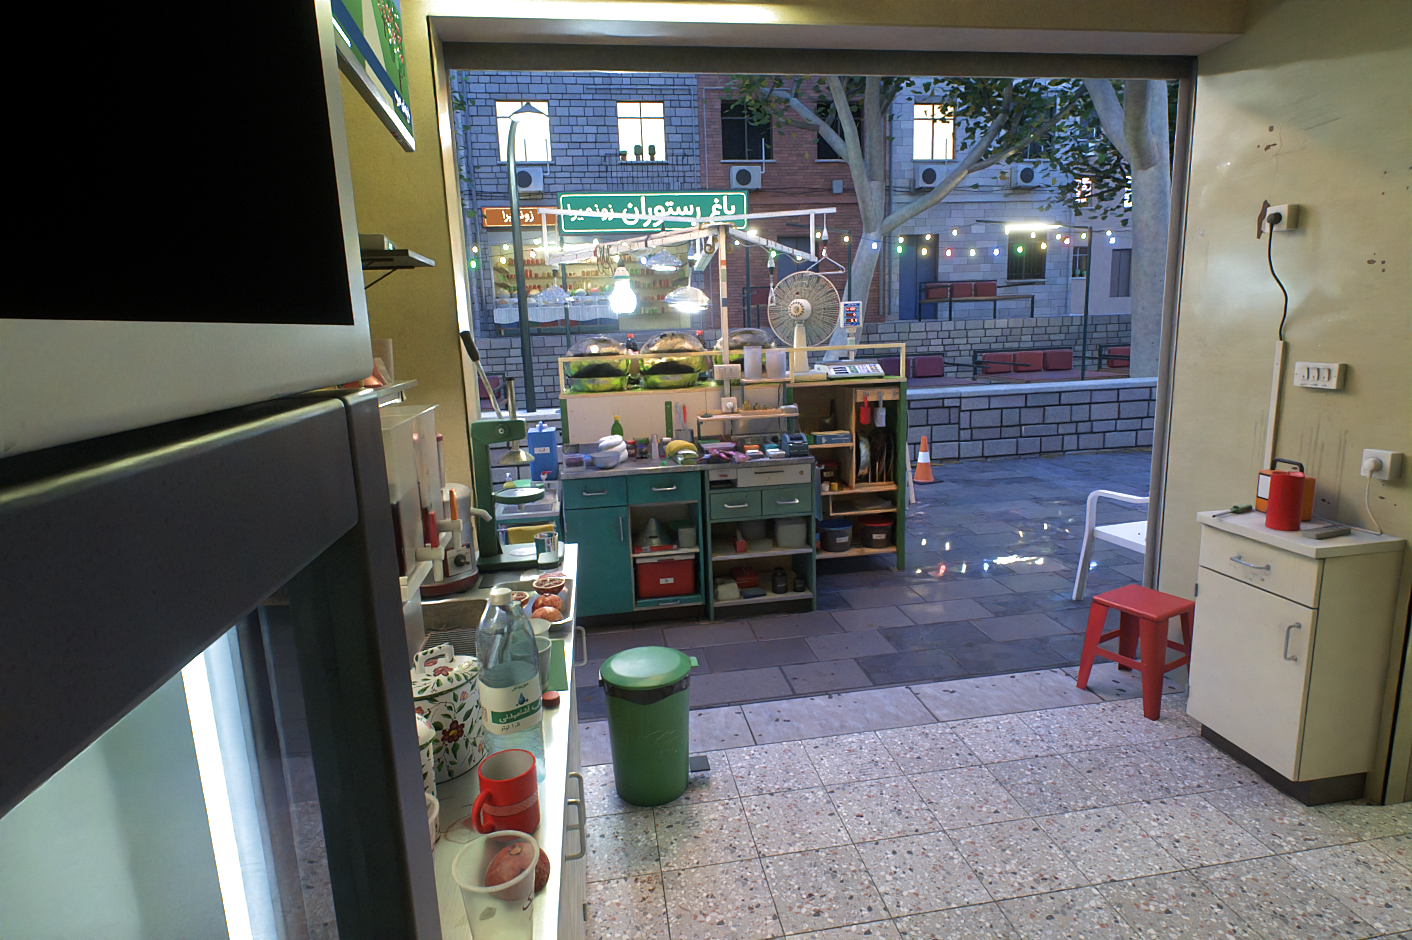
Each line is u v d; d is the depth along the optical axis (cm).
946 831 234.2
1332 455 247.0
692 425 437.0
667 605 405.3
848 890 211.5
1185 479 309.5
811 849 228.6
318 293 28.4
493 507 225.5
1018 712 302.8
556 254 486.5
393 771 34.5
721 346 434.0
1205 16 265.7
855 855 225.3
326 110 30.7
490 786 102.1
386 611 34.7
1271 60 259.3
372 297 238.4
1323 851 219.6
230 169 21.9
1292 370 259.1
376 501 34.3
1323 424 249.3
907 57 279.2
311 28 29.6
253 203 23.3
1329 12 238.5
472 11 228.7
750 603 409.6
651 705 243.1
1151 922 196.5
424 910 37.8
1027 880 212.7
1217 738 273.1
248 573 21.5
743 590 419.7
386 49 133.8
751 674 344.1
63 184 14.8
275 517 23.5
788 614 413.9
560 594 199.9
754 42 258.7
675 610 411.8
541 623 168.5
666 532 415.7
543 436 399.3
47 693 13.6
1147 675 293.6
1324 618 226.5
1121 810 241.3
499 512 387.1
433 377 245.7
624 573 396.2
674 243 437.2
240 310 22.0
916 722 298.0
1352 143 234.1
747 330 428.8
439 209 237.0
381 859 34.9
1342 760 237.5
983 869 217.5
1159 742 277.9
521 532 377.9
